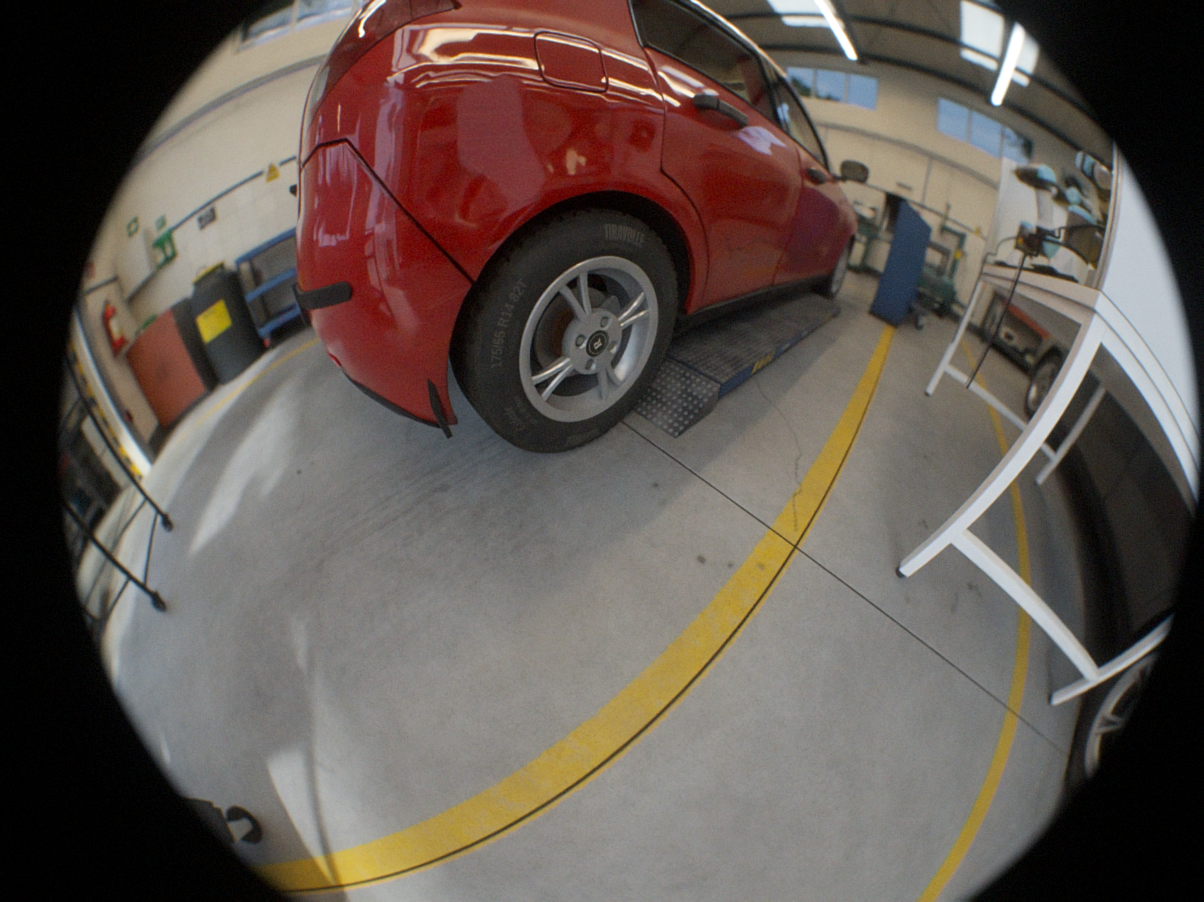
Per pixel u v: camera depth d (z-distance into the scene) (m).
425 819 0.210
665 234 0.717
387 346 0.390
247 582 0.418
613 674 0.475
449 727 0.362
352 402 0.993
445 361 0.449
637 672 0.479
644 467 0.829
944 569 0.576
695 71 0.407
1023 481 0.804
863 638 0.491
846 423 1.008
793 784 0.298
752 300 1.194
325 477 0.724
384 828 0.161
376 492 0.711
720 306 1.026
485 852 0.190
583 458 0.842
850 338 1.625
